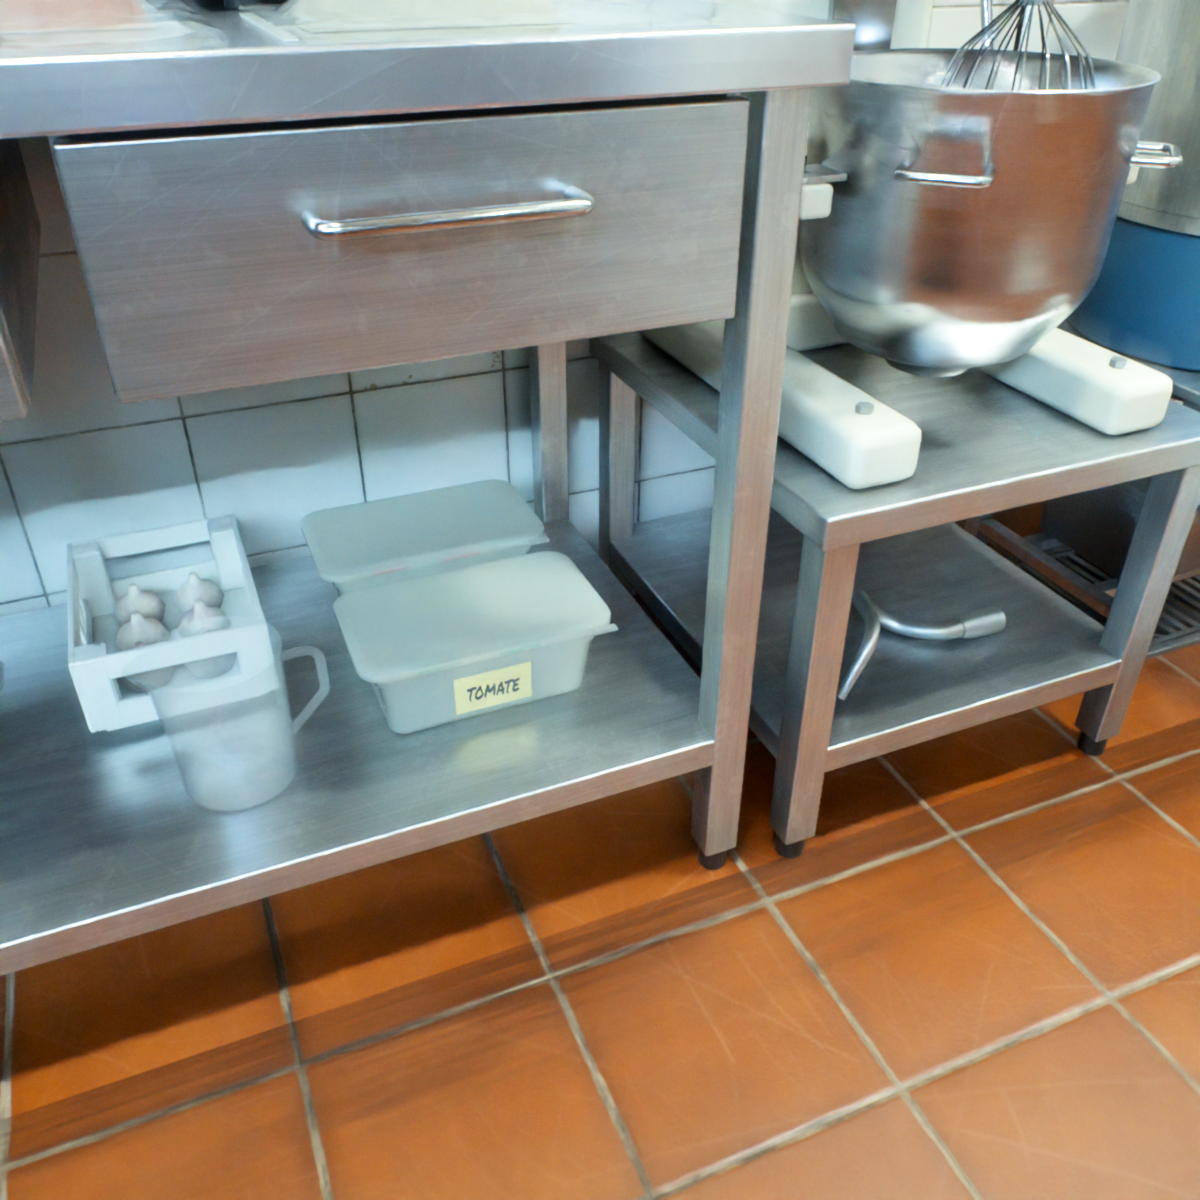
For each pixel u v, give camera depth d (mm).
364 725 1133
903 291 1001
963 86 1104
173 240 659
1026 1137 964
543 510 1495
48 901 933
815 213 985
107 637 1246
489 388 1433
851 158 981
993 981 1103
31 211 1011
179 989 1093
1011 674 1278
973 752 1402
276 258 688
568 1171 937
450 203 714
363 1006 1075
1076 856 1249
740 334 884
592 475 1569
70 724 1134
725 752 1127
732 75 729
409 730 1119
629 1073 1016
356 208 692
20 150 1093
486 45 658
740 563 999
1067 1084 1007
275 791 1044
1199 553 1580
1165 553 1222
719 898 1195
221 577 1317
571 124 719
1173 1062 1027
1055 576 1606
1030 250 962
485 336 771
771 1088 1003
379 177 688
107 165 625
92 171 624
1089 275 1015
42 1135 963
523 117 704
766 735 1209
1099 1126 973
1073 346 1186
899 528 1016
